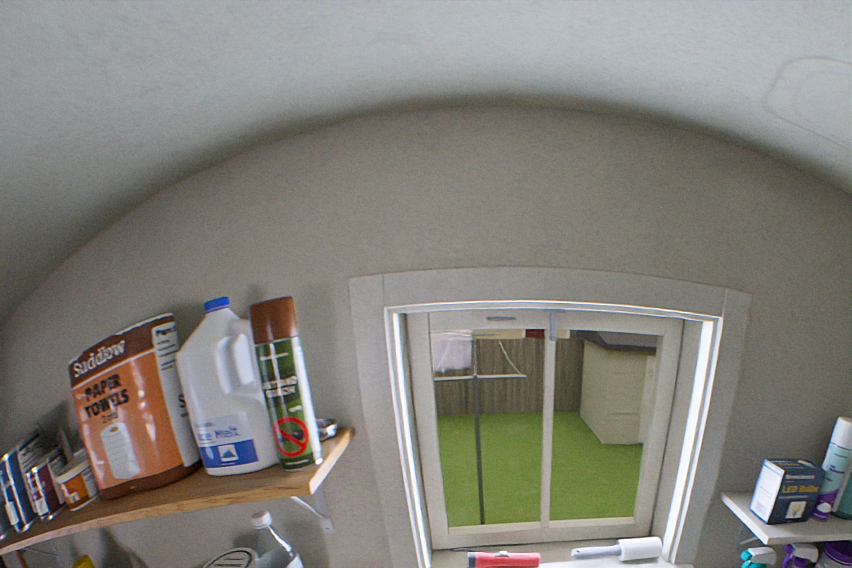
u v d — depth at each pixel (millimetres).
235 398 463
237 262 464
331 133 362
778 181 490
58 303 308
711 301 632
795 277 618
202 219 385
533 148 449
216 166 321
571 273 582
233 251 449
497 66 256
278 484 496
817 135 297
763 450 856
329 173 413
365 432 705
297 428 497
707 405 761
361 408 677
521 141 438
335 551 844
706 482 869
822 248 577
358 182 438
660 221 547
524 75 286
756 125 342
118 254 337
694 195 517
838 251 578
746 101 272
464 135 418
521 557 958
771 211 533
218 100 127
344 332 590
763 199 518
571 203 518
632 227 552
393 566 877
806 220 540
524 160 462
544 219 531
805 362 734
